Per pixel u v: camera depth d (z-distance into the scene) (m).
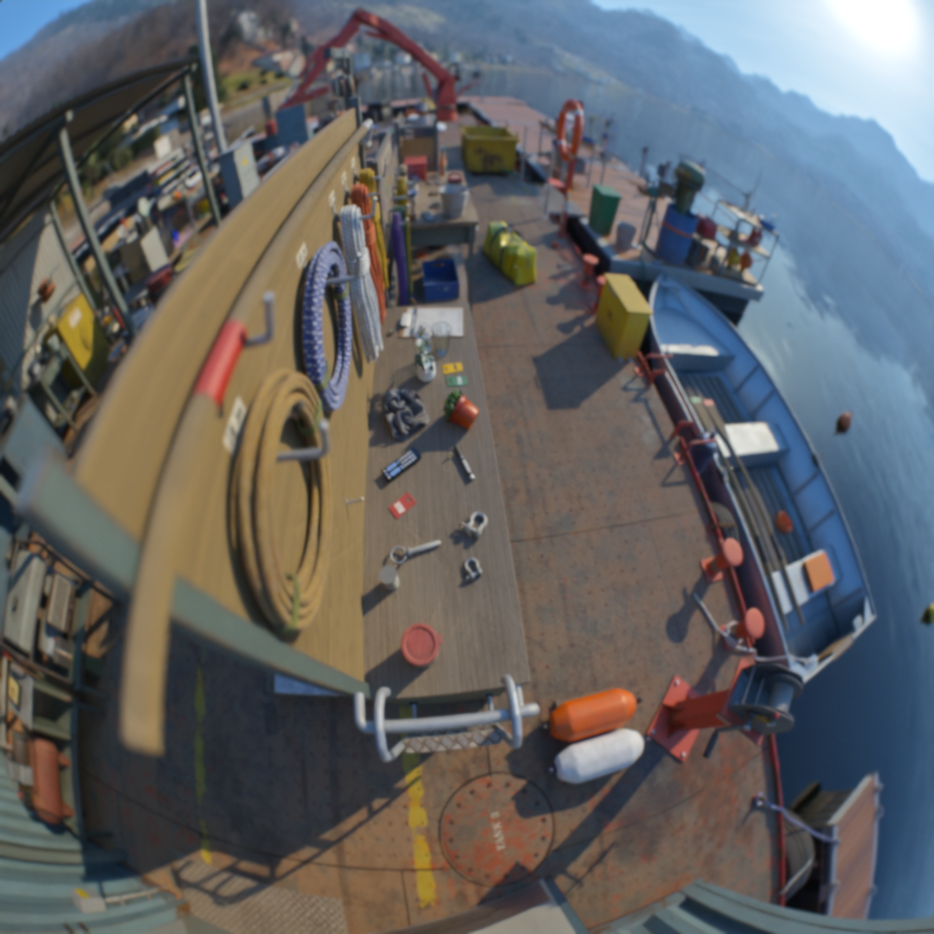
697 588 1.888
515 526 2.084
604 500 2.188
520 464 2.304
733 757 1.348
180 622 0.239
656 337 3.234
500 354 2.835
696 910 0.769
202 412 0.266
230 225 0.353
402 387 1.485
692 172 3.124
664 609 1.830
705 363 3.631
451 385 1.494
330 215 0.827
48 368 1.796
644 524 2.108
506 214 4.431
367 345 1.165
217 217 2.721
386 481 1.253
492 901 1.038
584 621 1.806
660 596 1.871
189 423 0.253
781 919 0.356
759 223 3.507
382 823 1.253
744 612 1.749
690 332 3.692
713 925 0.600
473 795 1.351
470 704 1.585
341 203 0.935
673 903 0.890
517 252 3.153
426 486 1.248
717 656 1.668
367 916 0.965
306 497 0.660
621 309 2.616
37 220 1.267
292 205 0.560
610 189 3.984
